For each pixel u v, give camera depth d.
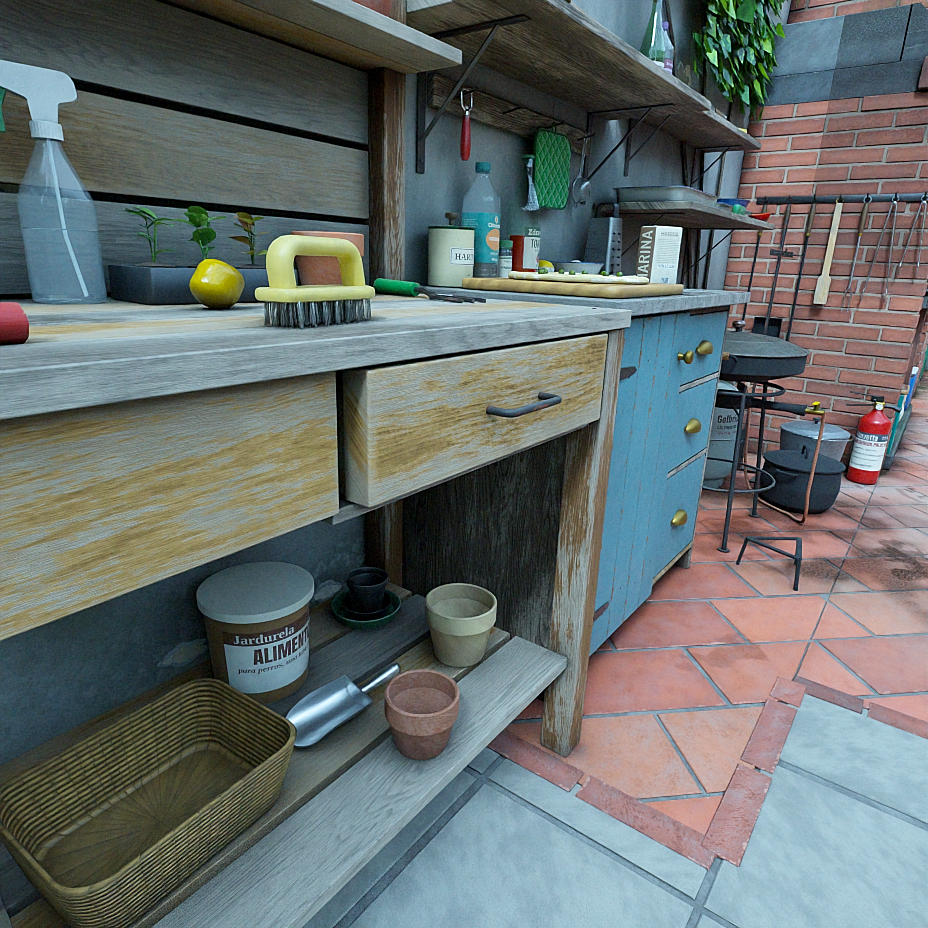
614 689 1.462
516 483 1.324
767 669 1.556
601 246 1.909
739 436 2.127
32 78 0.708
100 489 0.431
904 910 0.978
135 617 1.058
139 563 0.465
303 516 0.583
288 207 1.094
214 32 0.933
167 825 0.805
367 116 1.189
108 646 1.031
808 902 0.984
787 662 1.586
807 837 1.098
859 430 2.930
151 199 0.940
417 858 1.033
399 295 1.195
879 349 2.952
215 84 0.950
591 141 1.921
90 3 0.803
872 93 2.765
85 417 0.414
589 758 1.255
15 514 0.393
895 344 2.918
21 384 0.365
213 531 0.510
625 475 1.381
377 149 1.196
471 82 1.442
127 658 1.062
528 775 1.208
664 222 2.428
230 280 0.755
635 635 1.678
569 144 1.733
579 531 1.118
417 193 1.378
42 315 0.639
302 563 1.334
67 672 0.987
